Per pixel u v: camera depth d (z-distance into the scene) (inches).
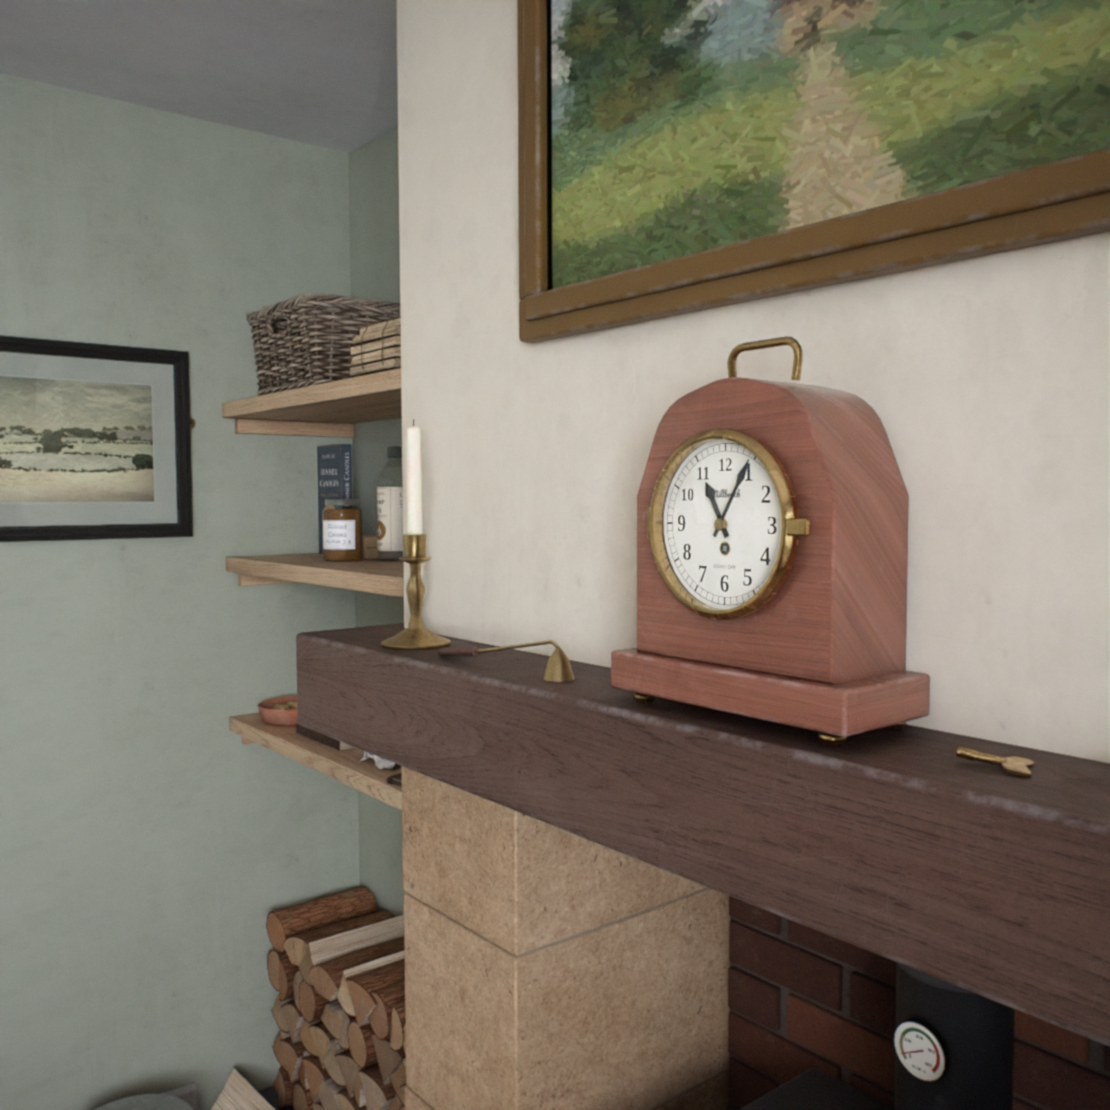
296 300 83.10
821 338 37.06
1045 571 31.08
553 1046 55.07
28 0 69.32
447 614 57.27
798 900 31.55
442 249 56.17
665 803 35.94
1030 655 31.55
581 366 47.48
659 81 42.12
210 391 92.81
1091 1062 46.89
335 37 75.06
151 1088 92.26
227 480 94.17
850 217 34.33
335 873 102.99
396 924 94.27
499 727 43.62
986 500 32.45
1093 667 30.09
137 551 89.38
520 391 51.19
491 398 53.15
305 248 97.97
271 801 98.31
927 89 32.88
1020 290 31.33
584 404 47.42
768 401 33.25
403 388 59.99
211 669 94.02
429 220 57.07
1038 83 30.13
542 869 54.02
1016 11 30.54
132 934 90.58
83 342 85.16
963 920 27.28
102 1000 89.21
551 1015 54.88
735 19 38.88
